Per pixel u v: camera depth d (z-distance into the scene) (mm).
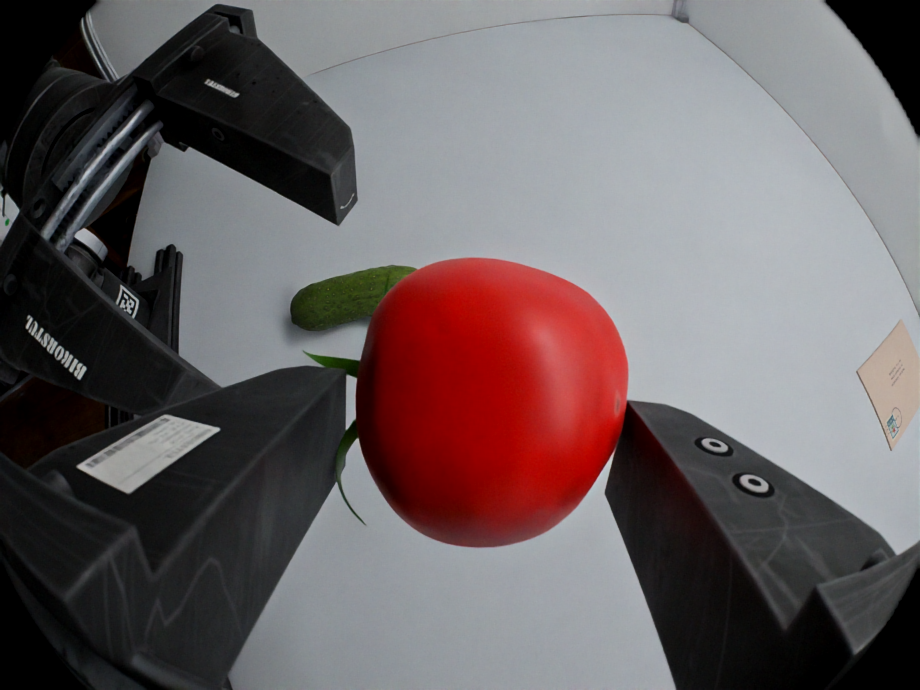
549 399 72
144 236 569
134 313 427
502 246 484
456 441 72
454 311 77
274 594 363
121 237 1496
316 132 102
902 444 334
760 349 408
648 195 496
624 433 98
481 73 621
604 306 444
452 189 524
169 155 647
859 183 453
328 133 102
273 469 65
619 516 92
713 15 593
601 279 457
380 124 590
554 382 72
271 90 104
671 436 81
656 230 475
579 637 327
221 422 68
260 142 100
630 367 417
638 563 76
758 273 442
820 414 371
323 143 101
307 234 521
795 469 355
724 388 397
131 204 1464
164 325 451
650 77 594
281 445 67
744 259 450
